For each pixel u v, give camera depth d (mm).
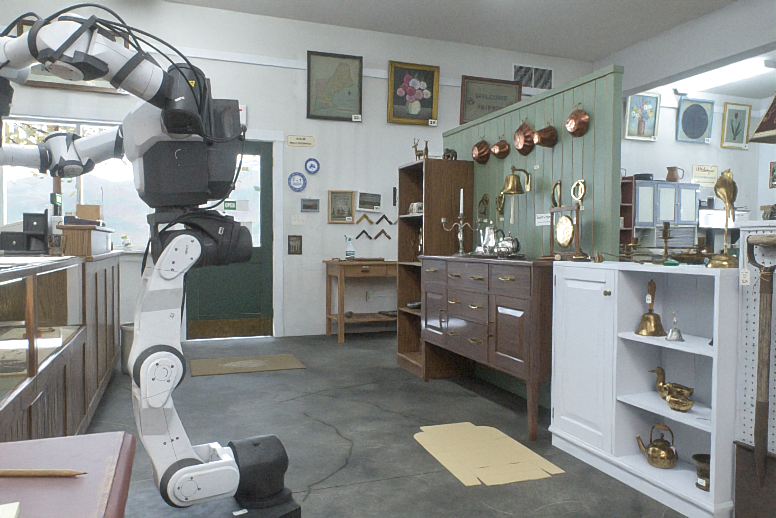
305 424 3136
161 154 1574
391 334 6223
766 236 1852
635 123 7566
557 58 7145
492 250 3680
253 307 5962
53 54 1251
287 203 6033
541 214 3503
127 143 1663
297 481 2389
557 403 2794
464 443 2844
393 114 6391
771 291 1850
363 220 6331
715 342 1979
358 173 6294
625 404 2448
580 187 3160
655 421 2509
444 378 4217
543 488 2334
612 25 6106
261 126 5914
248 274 5933
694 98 7836
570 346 2702
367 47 6282
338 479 2411
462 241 4036
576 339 2662
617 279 2413
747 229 1956
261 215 5948
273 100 5947
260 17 5874
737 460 1969
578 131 3135
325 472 2484
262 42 5889
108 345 3773
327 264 6103
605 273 2480
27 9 5161
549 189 3432
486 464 2576
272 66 5932
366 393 3787
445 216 4216
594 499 2236
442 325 3794
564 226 3129
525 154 3640
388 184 6420
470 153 4335
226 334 5863
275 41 5935
